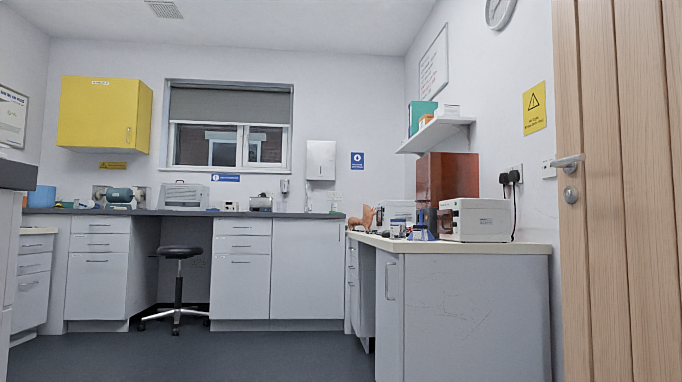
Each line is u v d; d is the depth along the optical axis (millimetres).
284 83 3473
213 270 2710
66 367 2020
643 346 805
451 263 1310
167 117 3478
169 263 3242
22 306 2325
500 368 1292
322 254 2787
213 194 3325
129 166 3285
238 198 3341
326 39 3283
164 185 3296
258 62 3466
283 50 3496
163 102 3376
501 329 1305
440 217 1545
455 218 1377
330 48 3451
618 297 873
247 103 3524
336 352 2326
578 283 993
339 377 1949
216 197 3325
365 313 2338
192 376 1930
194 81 3461
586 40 995
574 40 1031
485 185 1875
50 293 2608
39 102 3203
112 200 2954
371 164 3472
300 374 1979
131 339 2513
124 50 3370
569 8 1054
